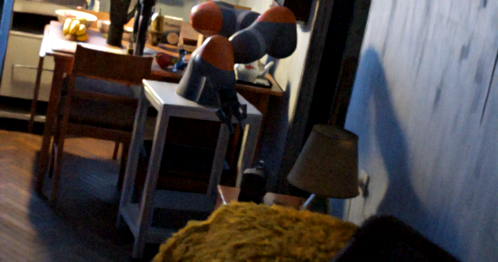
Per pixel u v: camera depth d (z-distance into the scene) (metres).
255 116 4.562
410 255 2.126
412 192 3.264
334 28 4.929
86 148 6.034
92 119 4.989
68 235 4.670
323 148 3.492
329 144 3.488
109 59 4.826
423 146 3.244
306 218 3.165
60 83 5.020
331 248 2.927
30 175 5.351
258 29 4.126
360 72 4.044
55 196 4.959
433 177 3.114
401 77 3.565
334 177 3.480
